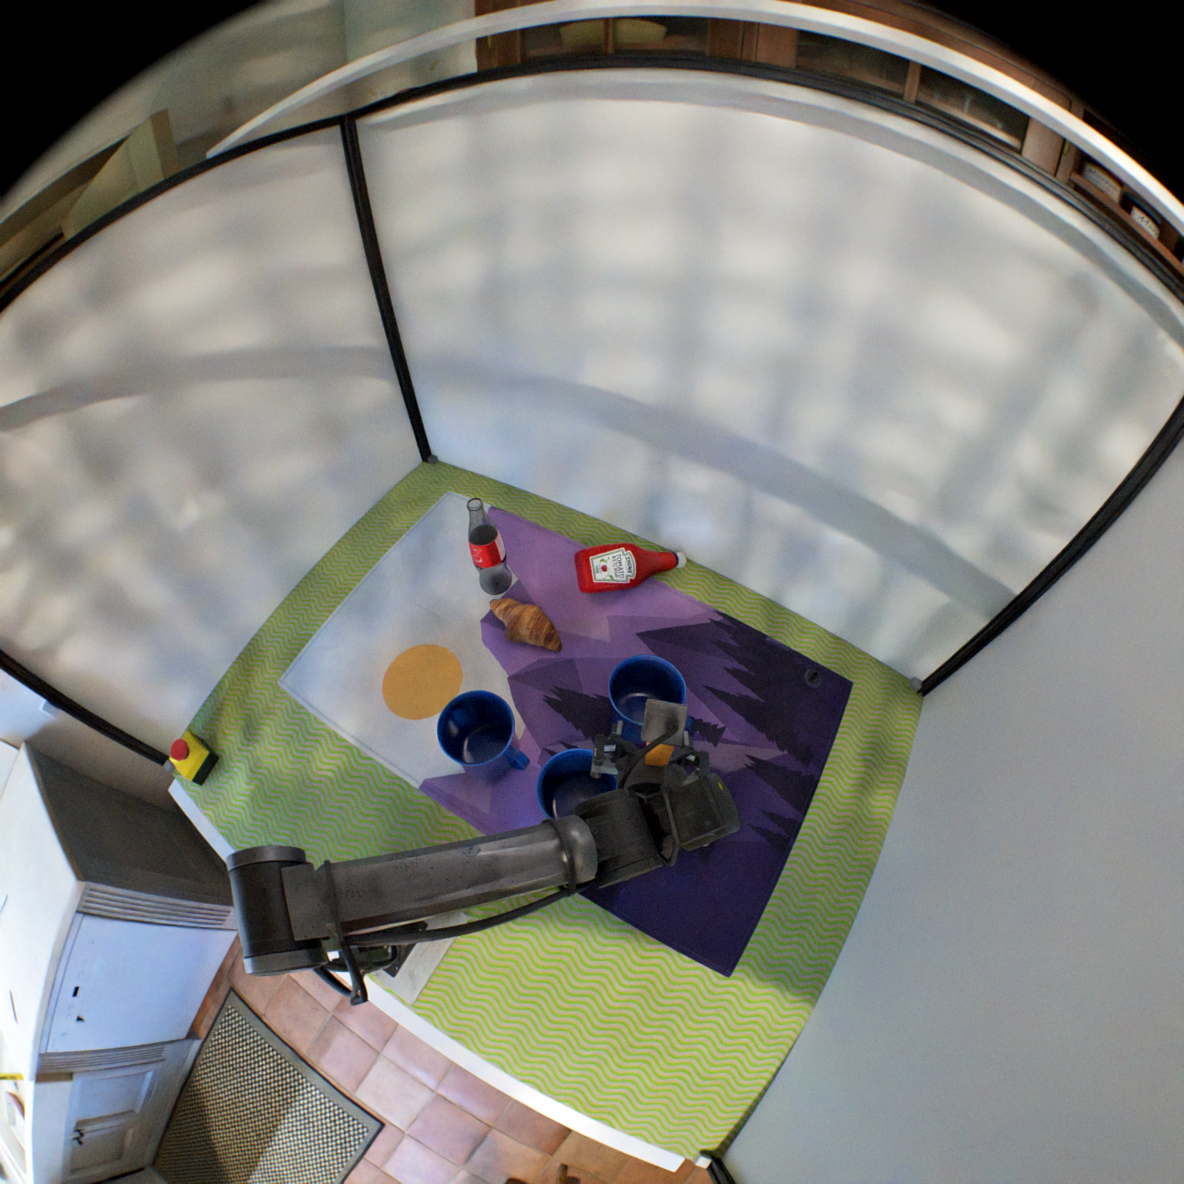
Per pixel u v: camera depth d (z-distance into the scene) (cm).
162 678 65.9
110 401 33.3
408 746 75.3
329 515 87.3
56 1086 43.7
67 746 92.6
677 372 57.9
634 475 79.8
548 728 76.8
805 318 41.6
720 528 79.9
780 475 64.1
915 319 33.7
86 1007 65.8
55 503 32.9
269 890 25.5
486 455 94.0
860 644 82.8
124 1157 67.4
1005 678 52.8
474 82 21.1
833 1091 41.4
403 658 81.6
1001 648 56.6
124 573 50.2
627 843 37.5
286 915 25.4
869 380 43.9
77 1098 52.5
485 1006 60.1
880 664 82.7
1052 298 20.0
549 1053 57.5
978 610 60.0
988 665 59.1
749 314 44.9
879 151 18.0
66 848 65.7
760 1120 49.9
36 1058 39.7
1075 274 15.4
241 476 63.1
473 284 56.7
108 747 110.1
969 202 17.4
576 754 65.3
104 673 53.0
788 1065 54.7
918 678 79.8
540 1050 57.7
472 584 87.9
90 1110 57.8
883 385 43.3
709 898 66.7
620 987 61.7
